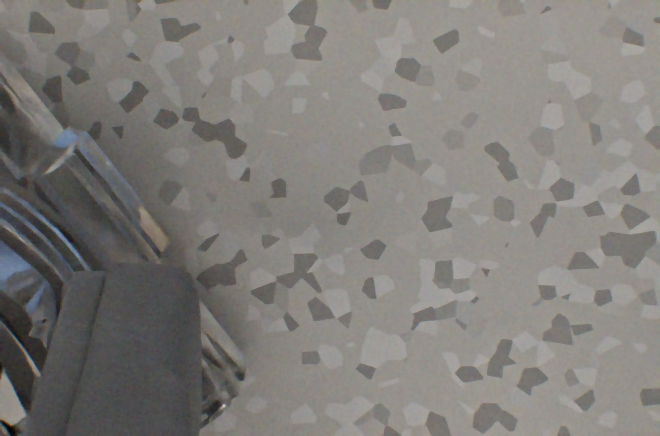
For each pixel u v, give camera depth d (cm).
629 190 18.5
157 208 19.2
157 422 13.5
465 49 18.2
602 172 18.4
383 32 18.2
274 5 18.3
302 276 19.3
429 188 18.7
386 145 18.7
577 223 18.7
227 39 18.5
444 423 19.6
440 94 18.4
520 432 19.6
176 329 15.1
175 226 19.3
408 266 19.1
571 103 18.2
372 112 18.6
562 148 18.4
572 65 18.1
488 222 18.8
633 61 18.0
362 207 18.9
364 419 19.8
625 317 18.9
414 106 18.5
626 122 18.2
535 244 18.8
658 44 17.9
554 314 19.0
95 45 18.7
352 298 19.3
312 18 18.3
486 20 18.1
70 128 19.0
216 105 18.8
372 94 18.5
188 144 19.0
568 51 18.1
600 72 18.1
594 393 19.3
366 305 19.3
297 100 18.6
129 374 14.2
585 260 18.8
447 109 18.4
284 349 19.6
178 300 15.5
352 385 19.6
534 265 18.9
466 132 18.5
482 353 19.3
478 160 18.6
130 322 15.0
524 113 18.3
